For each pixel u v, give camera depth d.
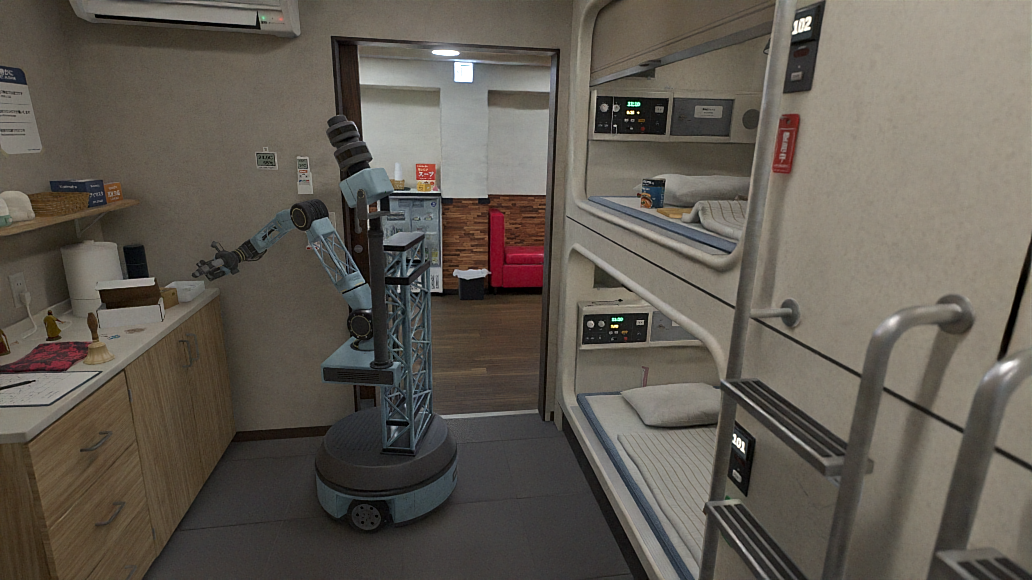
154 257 2.603
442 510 2.414
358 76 2.676
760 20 1.254
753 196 1.004
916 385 0.820
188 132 2.488
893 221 0.852
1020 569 0.619
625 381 2.946
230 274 2.681
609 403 2.777
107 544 1.721
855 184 0.923
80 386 1.615
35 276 2.108
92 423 1.651
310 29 2.461
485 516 2.382
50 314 1.943
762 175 0.988
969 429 0.620
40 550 1.468
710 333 1.396
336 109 2.561
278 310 2.766
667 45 1.720
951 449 0.770
